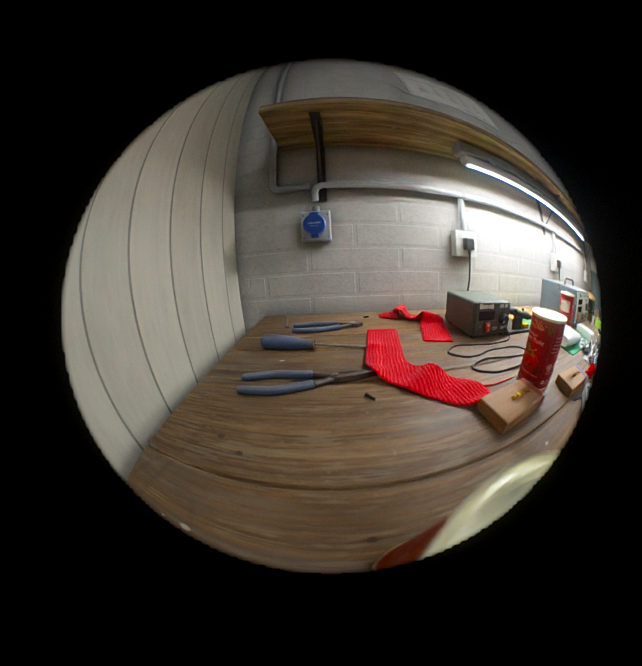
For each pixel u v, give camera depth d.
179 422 0.201
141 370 0.233
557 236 0.533
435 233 0.594
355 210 0.584
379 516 0.101
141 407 0.210
